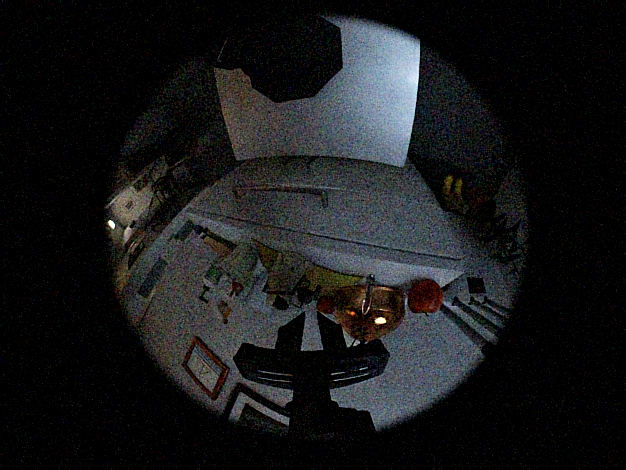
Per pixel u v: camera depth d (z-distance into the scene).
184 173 1.579
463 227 0.625
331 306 0.371
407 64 0.080
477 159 0.407
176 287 0.506
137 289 0.518
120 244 0.999
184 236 1.350
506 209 0.312
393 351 0.300
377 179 0.334
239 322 0.422
